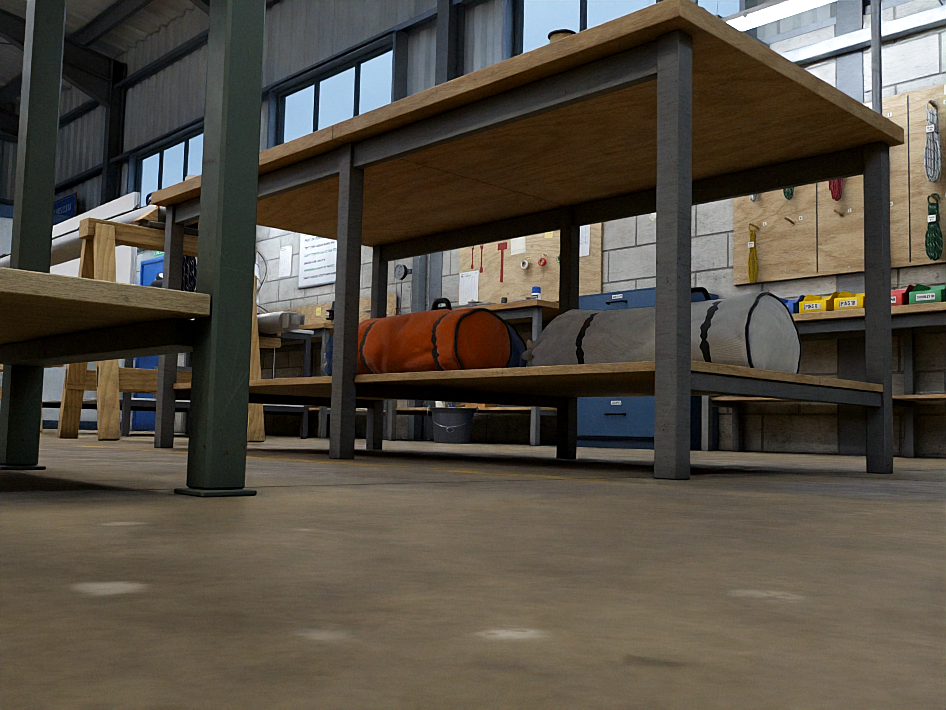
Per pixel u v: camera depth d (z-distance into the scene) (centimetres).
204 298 93.0
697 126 209.0
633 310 231.4
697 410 541.3
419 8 828.6
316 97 925.4
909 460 384.9
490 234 308.4
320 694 24.2
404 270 756.5
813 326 478.4
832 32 524.5
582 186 261.7
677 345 154.9
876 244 214.7
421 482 127.0
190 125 1095.2
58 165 1443.2
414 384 226.1
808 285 523.7
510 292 688.6
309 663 27.4
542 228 291.7
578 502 96.1
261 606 35.9
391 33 826.9
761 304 207.5
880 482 162.8
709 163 236.9
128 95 1266.6
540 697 24.4
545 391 246.0
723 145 222.1
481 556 52.1
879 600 40.7
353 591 39.8
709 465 241.9
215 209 94.6
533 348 256.7
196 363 95.0
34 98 138.7
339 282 225.0
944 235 471.0
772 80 181.3
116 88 1276.9
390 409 677.4
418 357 222.9
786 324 213.3
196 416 94.2
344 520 70.9
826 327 473.3
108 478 118.6
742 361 204.2
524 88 186.1
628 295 551.3
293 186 245.2
